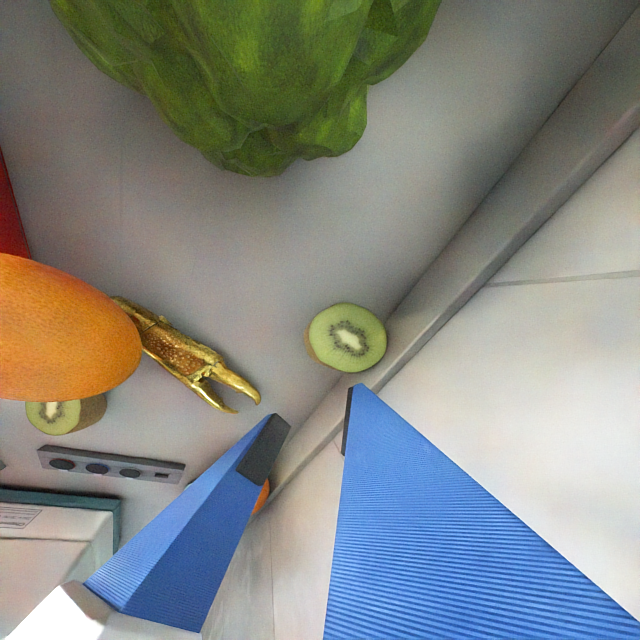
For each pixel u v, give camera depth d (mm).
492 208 113
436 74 94
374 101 97
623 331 63
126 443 240
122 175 108
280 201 117
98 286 139
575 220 84
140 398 200
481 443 85
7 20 81
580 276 76
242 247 130
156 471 260
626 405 58
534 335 82
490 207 114
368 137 104
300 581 152
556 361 74
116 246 126
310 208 120
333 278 143
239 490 53
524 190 100
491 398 87
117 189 111
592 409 63
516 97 99
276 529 216
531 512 66
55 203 113
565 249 84
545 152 98
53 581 209
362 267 140
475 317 107
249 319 158
